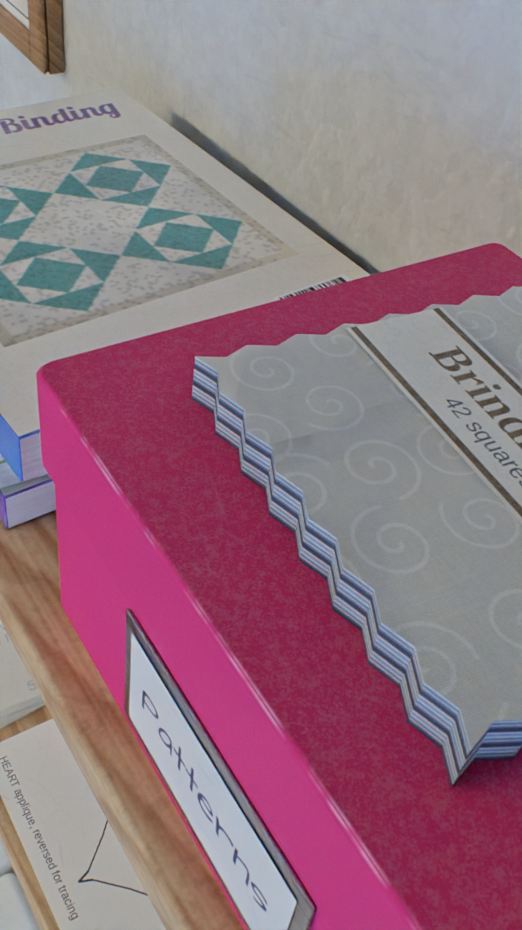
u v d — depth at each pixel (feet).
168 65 1.805
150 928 1.802
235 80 1.630
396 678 0.668
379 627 0.653
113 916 1.810
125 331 1.242
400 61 1.282
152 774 0.984
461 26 1.174
